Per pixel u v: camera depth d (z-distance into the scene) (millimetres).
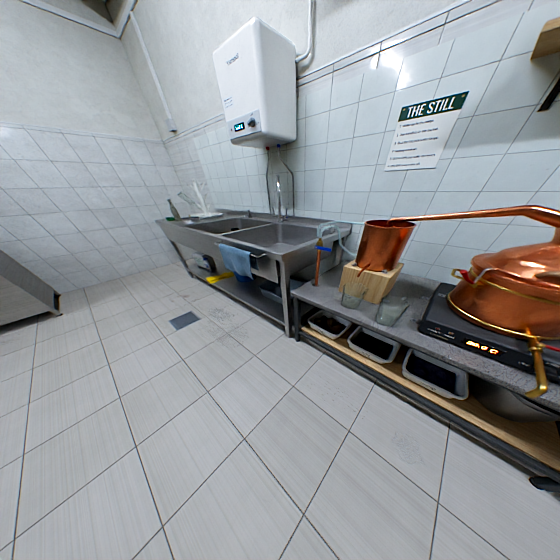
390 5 611
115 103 1637
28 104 1357
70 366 1138
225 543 558
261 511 611
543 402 452
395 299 836
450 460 711
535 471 678
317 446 759
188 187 2194
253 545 554
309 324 1211
